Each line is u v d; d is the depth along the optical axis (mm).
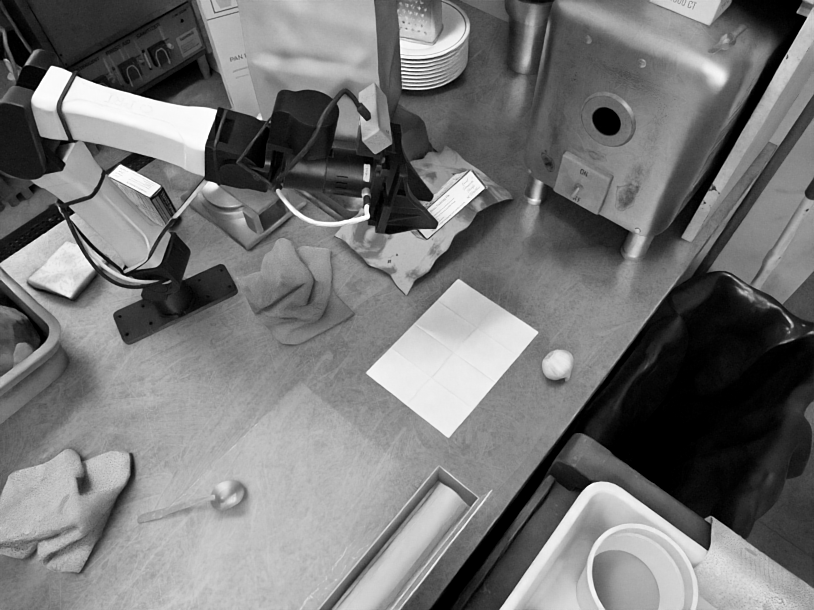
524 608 752
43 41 1982
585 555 793
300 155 661
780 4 774
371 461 871
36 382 906
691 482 1138
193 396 930
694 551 680
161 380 945
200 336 987
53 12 1957
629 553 733
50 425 907
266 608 770
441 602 1506
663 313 1136
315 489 851
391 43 1021
